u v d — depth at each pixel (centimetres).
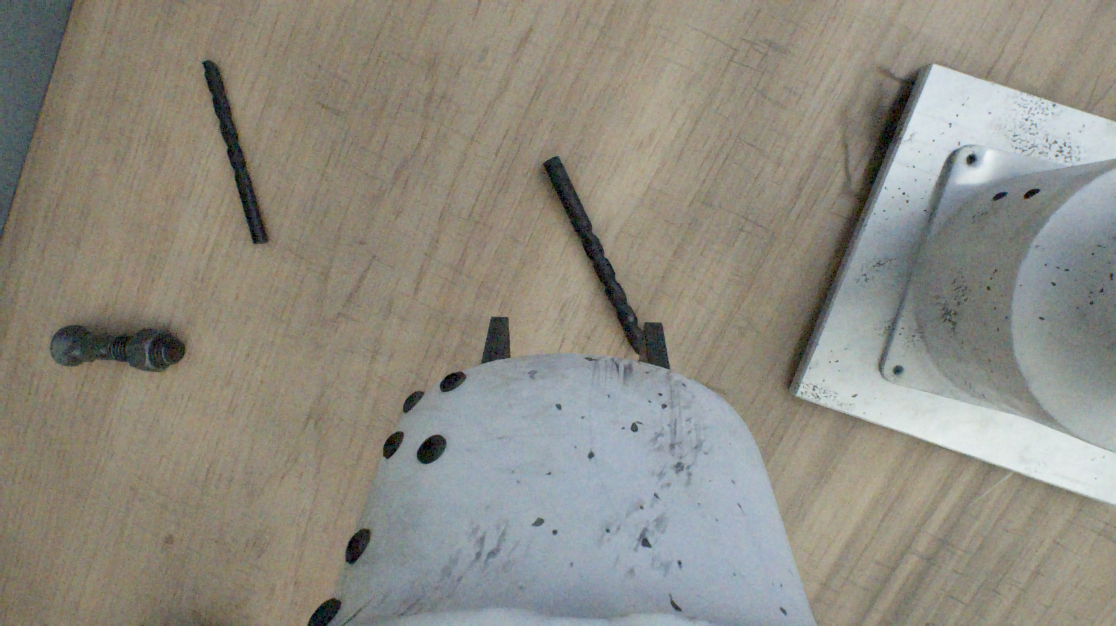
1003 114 27.6
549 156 30.9
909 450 31.2
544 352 32.3
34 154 33.4
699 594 6.5
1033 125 27.5
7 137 32.2
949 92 27.6
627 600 6.2
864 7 28.6
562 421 8.4
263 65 31.6
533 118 30.7
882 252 28.9
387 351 33.1
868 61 28.9
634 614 5.1
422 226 32.0
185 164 32.7
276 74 31.6
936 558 31.9
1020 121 27.5
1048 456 29.5
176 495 35.5
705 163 30.2
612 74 30.0
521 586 6.4
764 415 31.7
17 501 36.6
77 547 36.7
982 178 27.5
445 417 9.0
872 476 31.6
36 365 35.2
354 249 32.5
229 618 36.3
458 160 31.3
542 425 8.4
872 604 32.5
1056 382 21.8
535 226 31.4
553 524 7.1
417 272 32.3
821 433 31.5
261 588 35.9
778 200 30.1
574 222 30.4
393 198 31.9
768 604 6.9
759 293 30.8
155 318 34.1
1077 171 22.5
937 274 26.6
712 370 31.6
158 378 34.6
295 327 33.4
